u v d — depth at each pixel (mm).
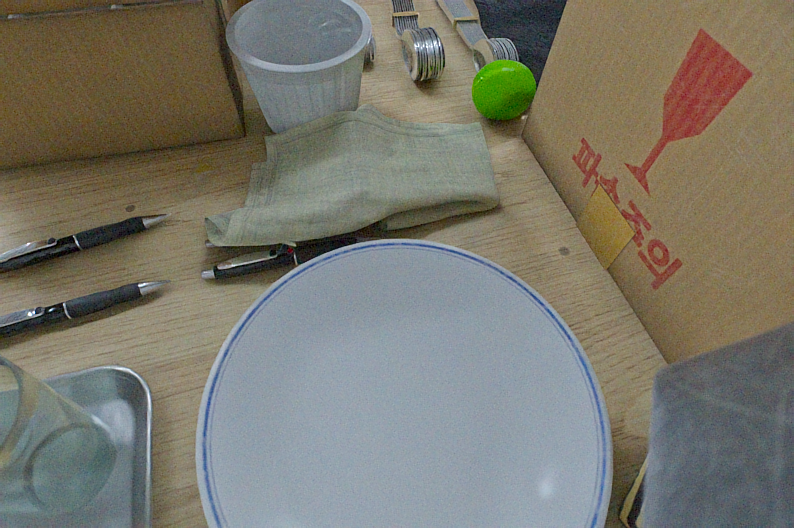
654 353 328
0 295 342
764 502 85
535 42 522
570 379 250
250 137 437
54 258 356
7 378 309
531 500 224
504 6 547
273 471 230
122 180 405
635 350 329
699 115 253
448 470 234
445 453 239
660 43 267
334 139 403
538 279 359
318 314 275
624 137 312
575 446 233
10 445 286
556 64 364
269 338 262
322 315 276
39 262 352
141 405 290
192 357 320
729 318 265
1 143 385
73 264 358
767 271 237
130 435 290
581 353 254
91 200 392
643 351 329
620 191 328
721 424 112
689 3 243
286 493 225
